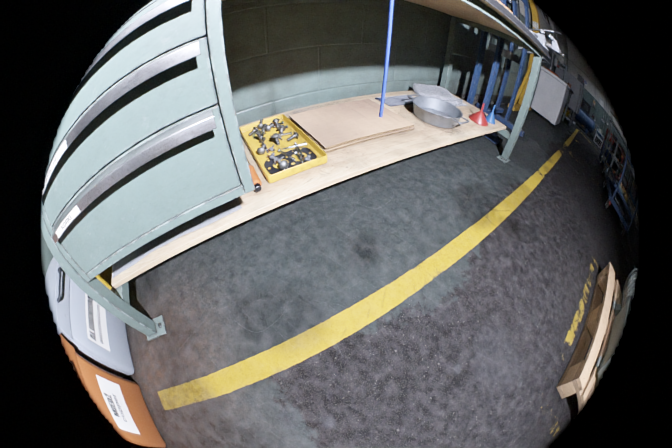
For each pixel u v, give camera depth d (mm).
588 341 446
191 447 329
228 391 484
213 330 592
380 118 911
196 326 592
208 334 582
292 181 686
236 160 377
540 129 1807
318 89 1054
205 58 220
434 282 710
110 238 289
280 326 619
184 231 560
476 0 279
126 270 472
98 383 196
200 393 463
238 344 575
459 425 420
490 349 558
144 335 537
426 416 454
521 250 785
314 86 1029
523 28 343
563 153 1529
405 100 1137
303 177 697
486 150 1249
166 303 624
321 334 610
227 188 406
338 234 820
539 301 638
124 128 205
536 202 979
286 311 648
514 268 733
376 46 990
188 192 358
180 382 470
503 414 408
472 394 477
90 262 269
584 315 552
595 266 704
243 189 430
